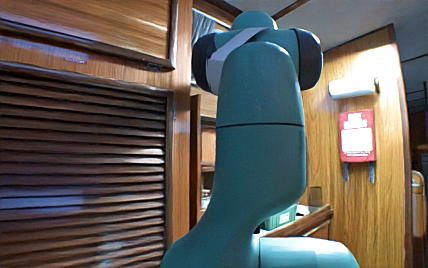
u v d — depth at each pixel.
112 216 0.492
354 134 1.159
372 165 1.088
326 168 1.312
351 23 1.076
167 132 0.600
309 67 0.324
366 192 1.117
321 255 0.230
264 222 0.963
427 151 3.261
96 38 0.500
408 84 2.053
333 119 1.305
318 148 1.364
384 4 0.916
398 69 1.028
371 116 1.095
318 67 0.326
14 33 0.389
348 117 1.192
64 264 0.408
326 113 1.342
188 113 0.674
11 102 0.378
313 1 0.921
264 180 0.228
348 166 1.211
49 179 0.416
